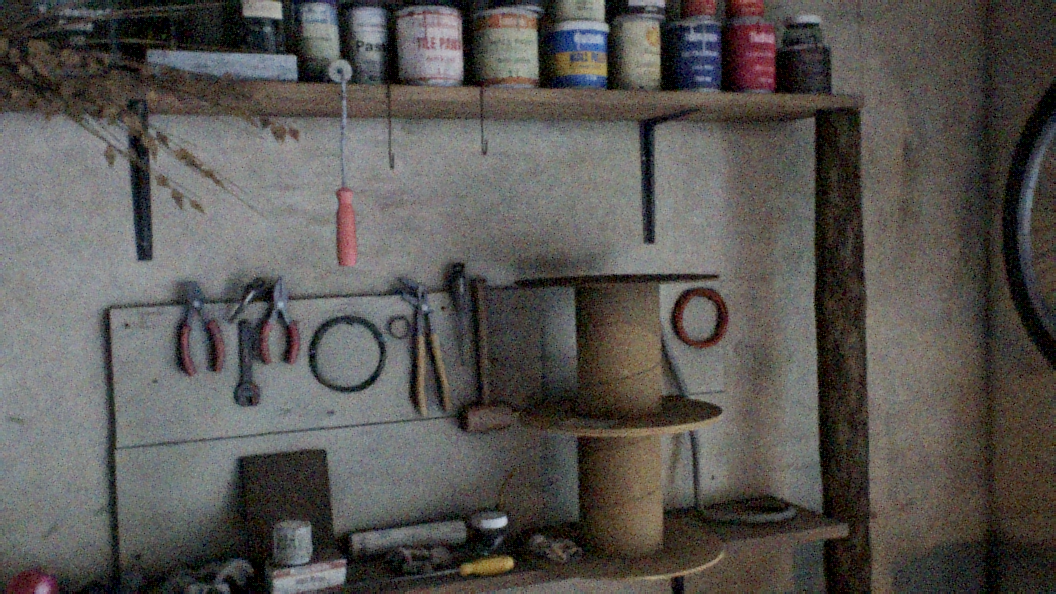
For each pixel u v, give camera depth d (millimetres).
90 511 1820
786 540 2023
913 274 2427
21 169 1759
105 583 1746
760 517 2080
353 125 1952
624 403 1865
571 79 1846
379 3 1771
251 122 1597
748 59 1968
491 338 2047
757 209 2271
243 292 1895
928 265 2441
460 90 1753
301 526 1758
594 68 1851
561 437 2109
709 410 1916
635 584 2205
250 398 1889
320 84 1670
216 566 1806
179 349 1826
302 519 1884
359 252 1966
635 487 1876
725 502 2253
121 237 1818
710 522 2112
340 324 1940
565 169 2107
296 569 1736
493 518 1870
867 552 2136
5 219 1754
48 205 1776
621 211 2155
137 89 1575
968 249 2480
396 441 1988
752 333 2280
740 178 2252
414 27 1742
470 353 2033
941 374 2468
